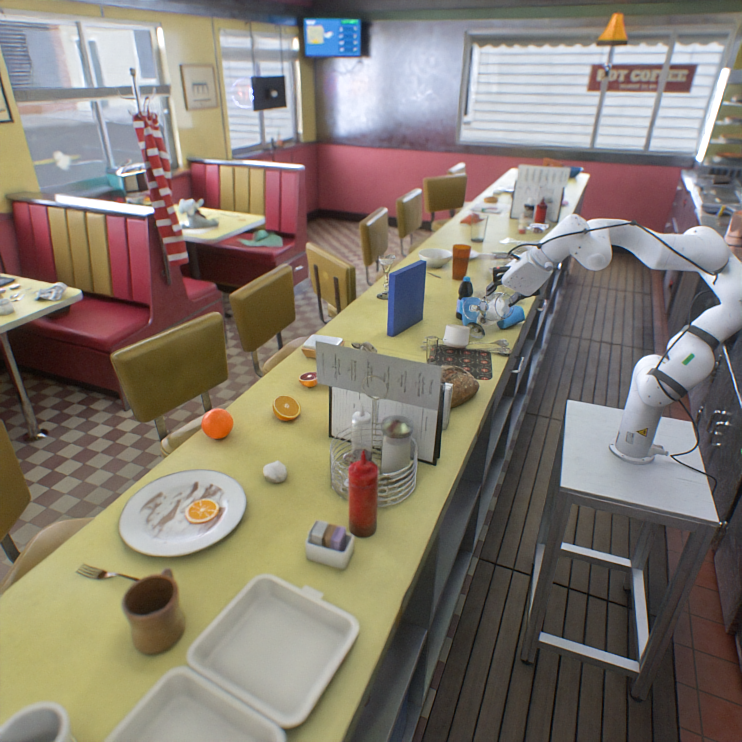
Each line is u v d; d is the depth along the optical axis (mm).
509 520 2514
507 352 1894
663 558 2335
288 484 1306
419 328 2075
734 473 2139
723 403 2486
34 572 1081
